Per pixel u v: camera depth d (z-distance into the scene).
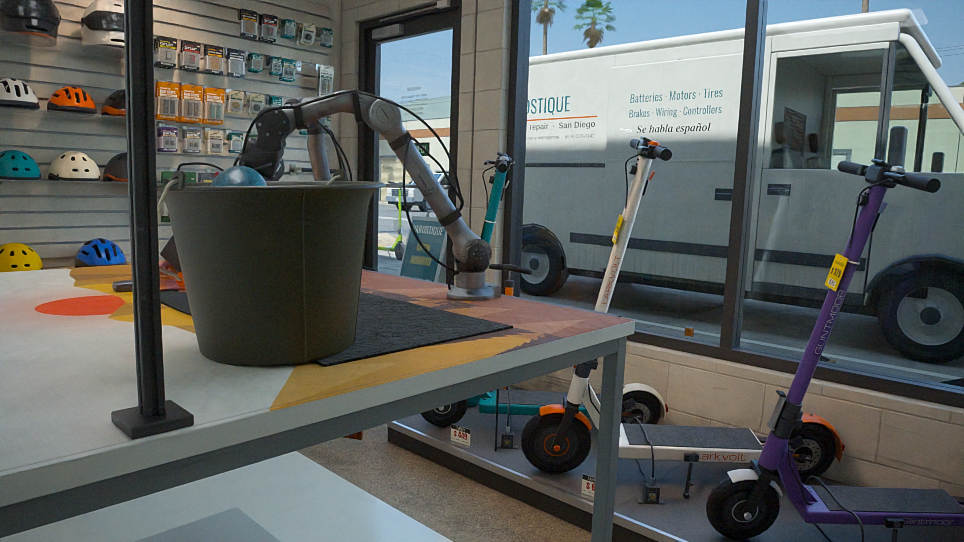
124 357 0.844
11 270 2.636
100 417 0.626
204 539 1.239
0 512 0.501
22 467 0.508
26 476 0.504
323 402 0.715
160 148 3.228
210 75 3.450
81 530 1.544
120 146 3.155
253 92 3.650
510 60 3.208
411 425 2.697
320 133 1.629
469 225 3.422
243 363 0.816
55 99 2.736
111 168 2.954
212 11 3.411
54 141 2.933
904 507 1.774
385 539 1.577
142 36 0.561
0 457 0.523
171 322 1.065
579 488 2.166
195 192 0.746
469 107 3.345
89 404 0.661
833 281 1.634
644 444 2.163
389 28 3.763
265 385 0.751
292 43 3.791
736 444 2.173
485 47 3.236
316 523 1.639
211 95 3.369
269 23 3.562
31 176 2.660
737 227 2.501
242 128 3.626
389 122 1.290
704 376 2.582
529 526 2.095
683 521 1.958
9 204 2.828
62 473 0.524
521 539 2.013
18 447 0.545
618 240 2.027
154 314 0.596
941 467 2.034
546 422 2.206
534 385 3.199
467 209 3.416
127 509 1.659
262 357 0.813
